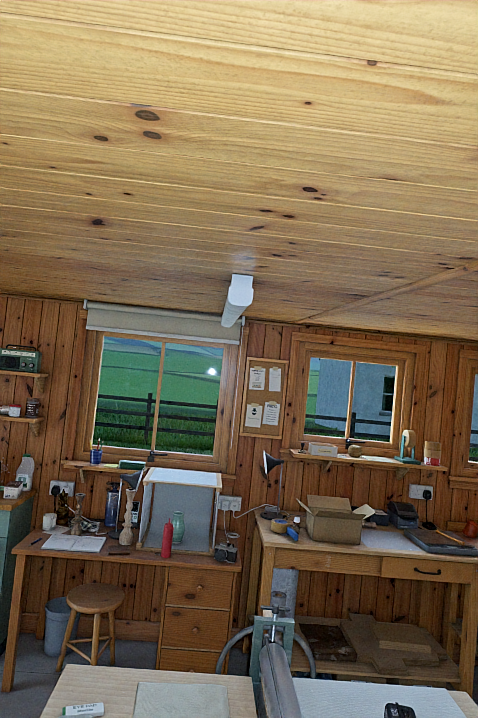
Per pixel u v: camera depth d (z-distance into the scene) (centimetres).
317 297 180.9
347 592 316.2
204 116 48.1
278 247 103.3
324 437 324.1
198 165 61.4
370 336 323.2
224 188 69.1
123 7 33.5
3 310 311.9
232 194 71.4
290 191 67.6
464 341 325.7
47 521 279.9
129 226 97.9
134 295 247.6
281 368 318.3
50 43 38.6
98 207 86.1
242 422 315.1
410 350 322.9
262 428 316.2
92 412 317.2
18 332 311.8
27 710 237.2
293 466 317.5
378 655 266.2
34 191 80.3
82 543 262.9
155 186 71.3
